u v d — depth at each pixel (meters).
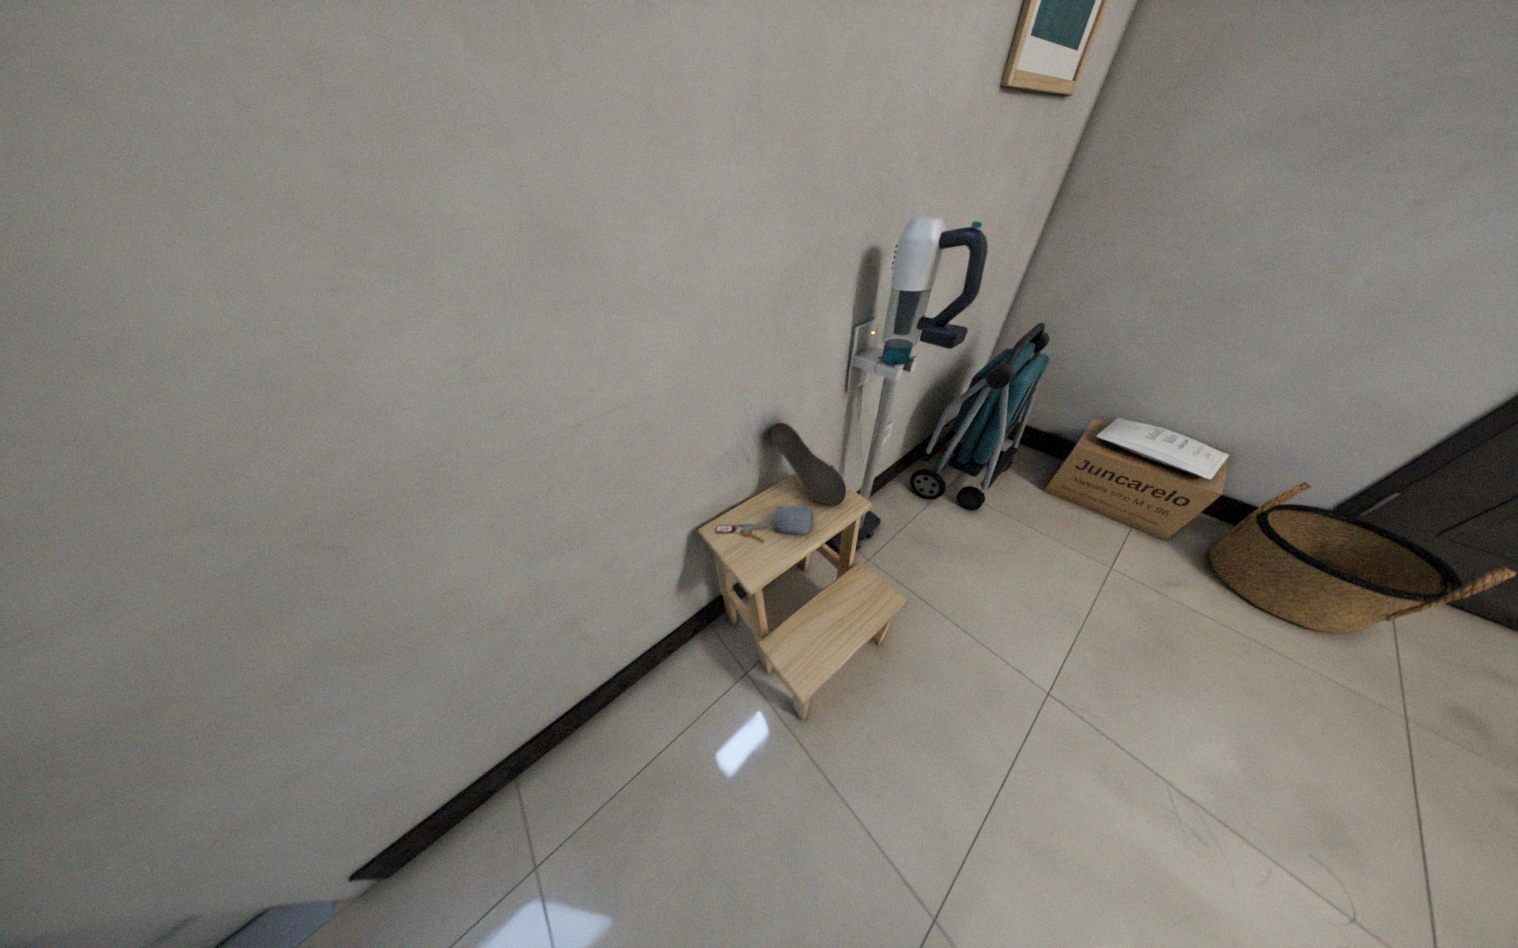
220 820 0.484
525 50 0.328
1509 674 0.911
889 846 0.741
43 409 0.264
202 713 0.414
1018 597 1.143
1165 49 0.974
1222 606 1.085
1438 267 0.841
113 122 0.233
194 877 0.499
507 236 0.383
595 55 0.359
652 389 0.590
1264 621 1.044
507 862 0.754
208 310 0.289
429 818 0.740
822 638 0.833
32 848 0.377
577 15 0.338
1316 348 1.014
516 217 0.380
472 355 0.414
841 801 0.798
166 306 0.276
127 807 0.412
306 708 0.485
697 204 0.492
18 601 0.298
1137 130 1.070
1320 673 0.936
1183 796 0.774
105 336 0.266
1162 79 0.999
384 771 0.618
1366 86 0.809
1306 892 0.667
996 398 1.182
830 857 0.734
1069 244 1.297
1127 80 1.043
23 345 0.249
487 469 0.485
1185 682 0.937
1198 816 0.750
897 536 1.357
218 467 0.332
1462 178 0.780
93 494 0.296
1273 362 1.081
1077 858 0.714
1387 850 0.700
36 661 0.319
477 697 0.671
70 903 0.422
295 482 0.370
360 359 0.357
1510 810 0.732
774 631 0.852
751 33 0.435
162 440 0.305
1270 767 0.802
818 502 0.843
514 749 0.819
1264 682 0.927
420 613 0.523
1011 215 1.113
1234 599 1.099
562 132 0.371
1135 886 0.683
